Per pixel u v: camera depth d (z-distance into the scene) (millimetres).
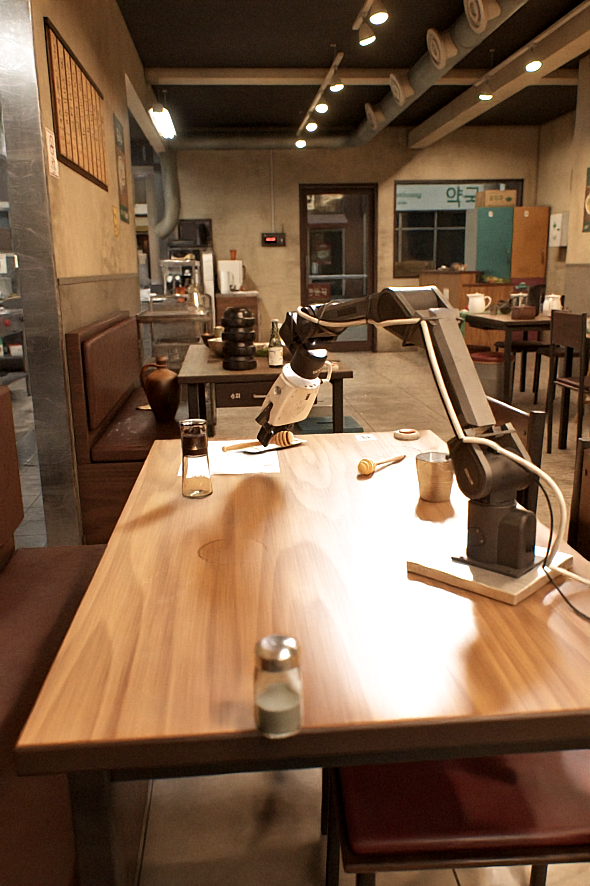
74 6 3240
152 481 1460
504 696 714
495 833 886
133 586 978
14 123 2522
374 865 872
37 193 2581
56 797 975
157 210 9272
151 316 4354
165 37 5371
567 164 8480
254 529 1182
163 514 1263
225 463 1580
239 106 7728
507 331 5277
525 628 846
